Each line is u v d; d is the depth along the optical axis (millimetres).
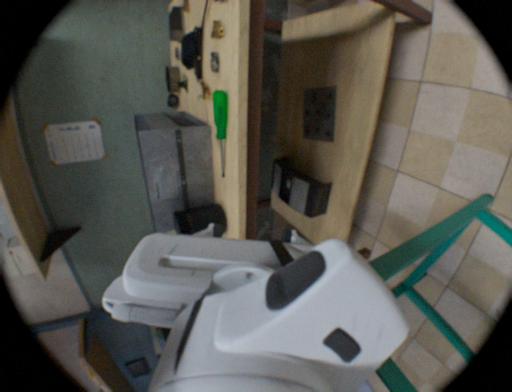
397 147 793
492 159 547
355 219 1024
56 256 920
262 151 1226
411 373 864
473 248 625
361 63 676
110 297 152
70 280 992
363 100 701
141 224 1065
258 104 450
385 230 899
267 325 87
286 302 91
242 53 383
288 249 211
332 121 823
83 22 658
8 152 621
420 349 821
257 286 111
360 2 775
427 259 636
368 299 94
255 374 78
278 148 1163
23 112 672
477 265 619
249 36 387
